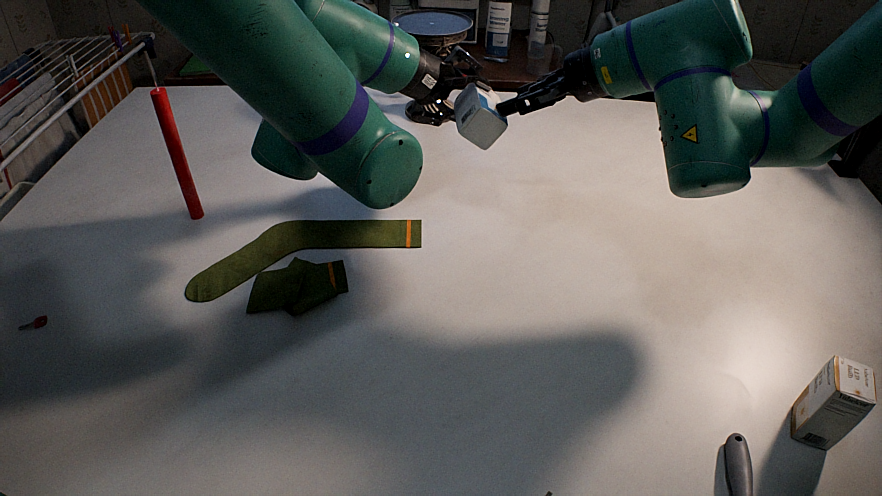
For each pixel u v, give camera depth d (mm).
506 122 806
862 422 586
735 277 806
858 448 557
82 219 882
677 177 580
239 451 566
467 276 800
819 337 705
